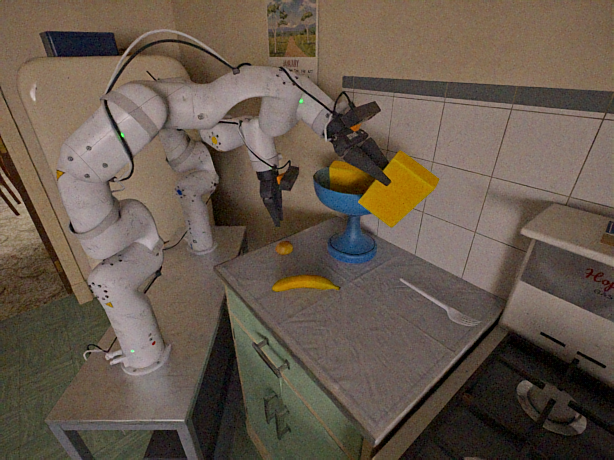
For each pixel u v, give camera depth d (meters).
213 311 0.988
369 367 0.636
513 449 0.528
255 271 0.921
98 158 0.507
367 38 0.885
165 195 1.505
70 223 0.637
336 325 0.735
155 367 0.805
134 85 0.497
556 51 0.583
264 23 1.217
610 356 0.596
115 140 0.504
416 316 0.756
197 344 0.877
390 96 0.876
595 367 0.622
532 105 0.628
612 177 0.571
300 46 1.090
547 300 0.653
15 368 1.684
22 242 2.824
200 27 1.630
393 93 0.866
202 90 0.582
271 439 1.105
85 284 2.079
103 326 1.934
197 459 0.779
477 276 0.838
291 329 0.727
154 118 0.512
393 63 0.847
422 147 0.848
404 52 0.813
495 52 0.658
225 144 0.813
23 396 1.544
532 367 0.663
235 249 1.297
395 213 0.695
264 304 0.800
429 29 0.747
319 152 1.198
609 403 0.594
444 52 0.737
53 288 2.258
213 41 1.569
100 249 0.639
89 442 1.356
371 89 0.914
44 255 2.634
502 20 0.632
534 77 0.621
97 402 0.735
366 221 1.103
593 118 0.566
